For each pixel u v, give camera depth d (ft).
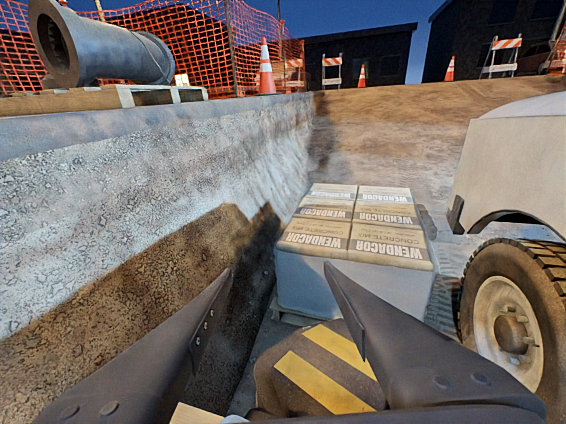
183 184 4.681
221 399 3.805
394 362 0.279
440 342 0.301
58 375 2.572
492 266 3.535
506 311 3.485
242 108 7.017
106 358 2.942
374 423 0.188
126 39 4.678
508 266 3.170
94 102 3.999
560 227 2.438
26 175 2.492
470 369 0.257
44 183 2.616
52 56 4.314
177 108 4.511
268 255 6.733
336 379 3.208
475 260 3.975
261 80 11.120
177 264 4.202
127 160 3.578
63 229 2.729
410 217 5.022
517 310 3.266
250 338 4.776
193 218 4.809
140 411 0.244
